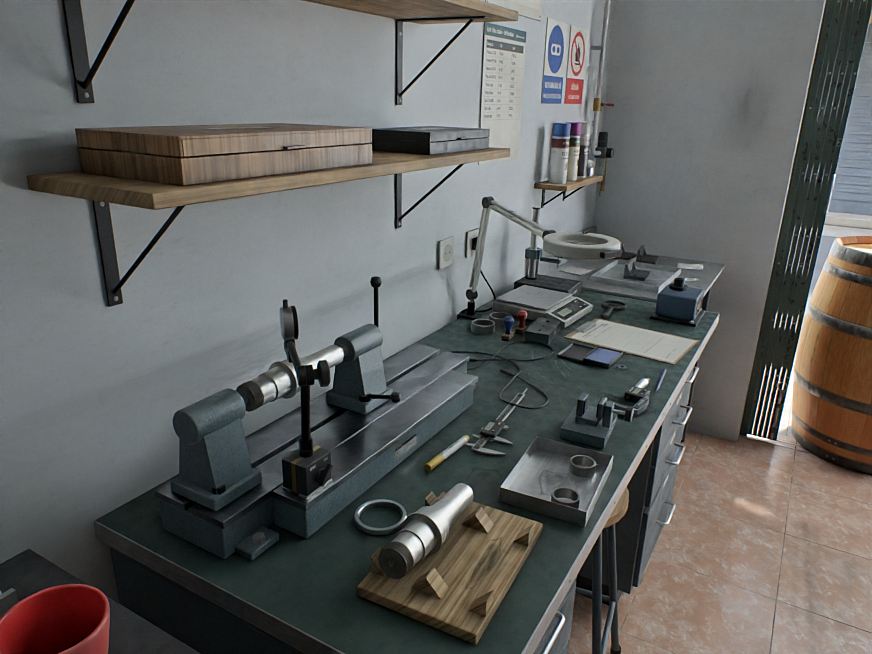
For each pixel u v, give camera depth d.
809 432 2.989
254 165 0.901
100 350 1.015
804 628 1.997
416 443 1.259
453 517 0.993
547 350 1.794
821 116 2.637
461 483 1.066
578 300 2.123
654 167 2.935
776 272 2.878
